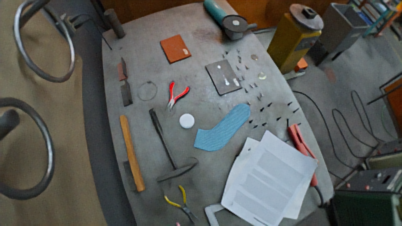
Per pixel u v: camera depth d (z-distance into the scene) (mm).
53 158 250
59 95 402
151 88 646
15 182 171
